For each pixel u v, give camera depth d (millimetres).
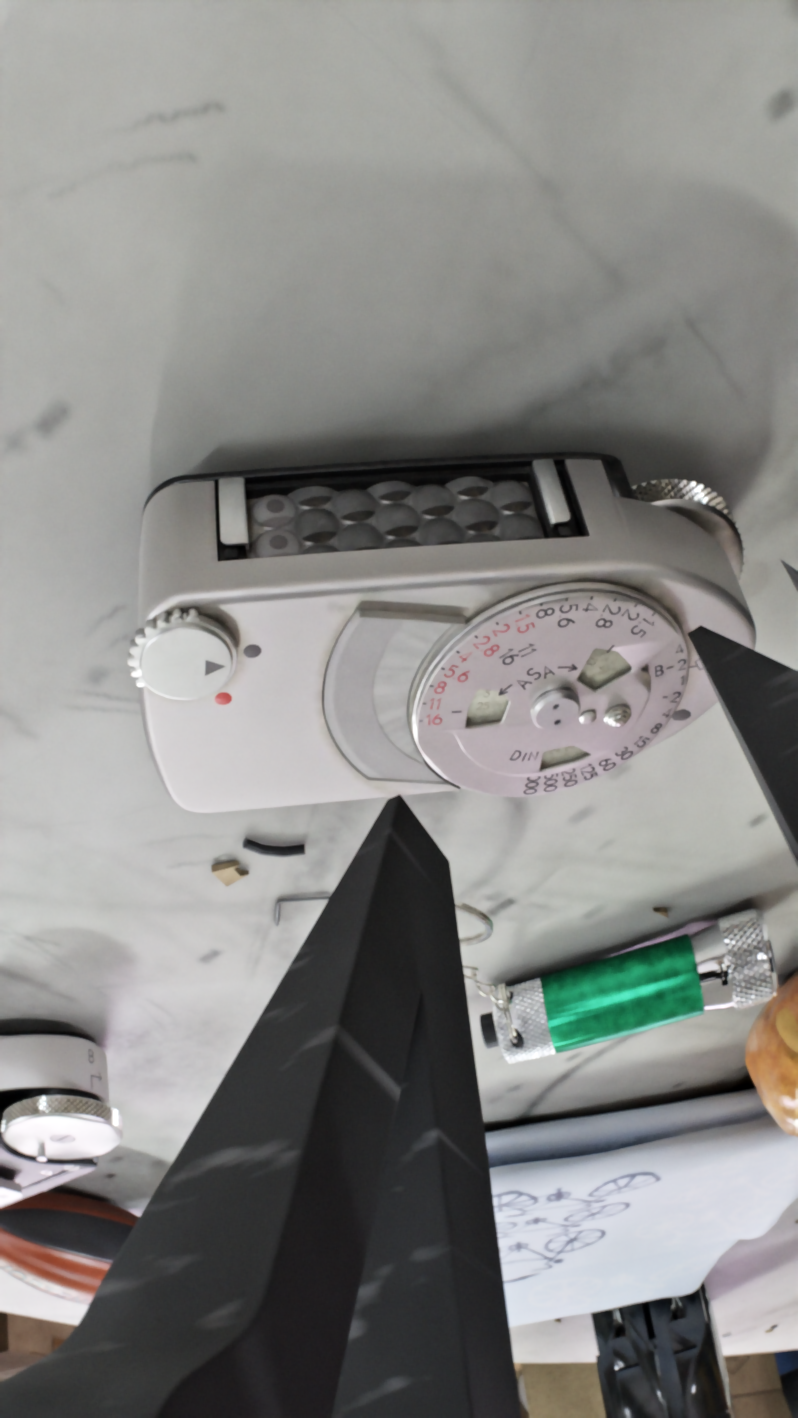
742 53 100
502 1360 95
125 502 128
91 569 134
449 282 115
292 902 191
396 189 107
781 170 110
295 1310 73
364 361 121
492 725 129
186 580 113
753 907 220
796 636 164
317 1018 94
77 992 203
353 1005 95
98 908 185
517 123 103
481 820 183
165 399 120
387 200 108
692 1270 404
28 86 92
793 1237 453
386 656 122
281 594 113
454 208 109
